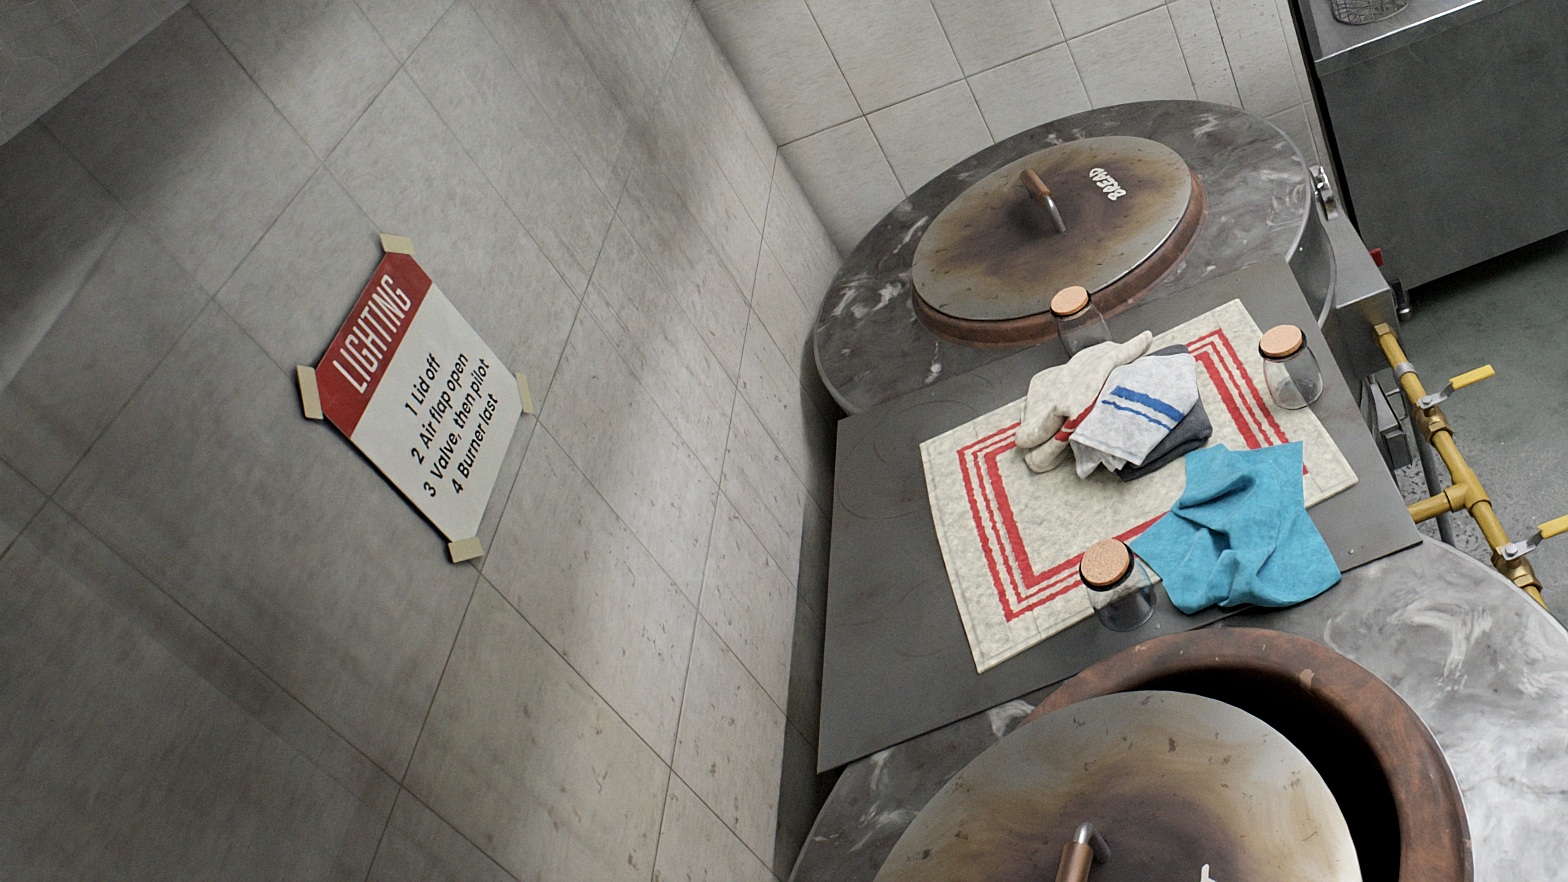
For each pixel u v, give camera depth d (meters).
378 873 0.813
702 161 1.868
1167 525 1.395
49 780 0.633
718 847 1.227
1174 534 1.381
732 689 1.371
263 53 0.990
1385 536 1.306
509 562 1.065
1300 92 2.461
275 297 0.908
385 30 1.170
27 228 0.732
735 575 1.478
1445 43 2.527
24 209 0.734
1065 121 2.269
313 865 0.767
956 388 1.717
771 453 1.723
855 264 2.071
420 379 1.028
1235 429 1.491
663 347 1.509
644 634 1.234
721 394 1.628
